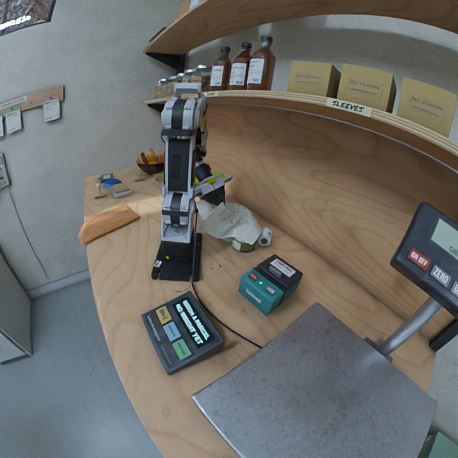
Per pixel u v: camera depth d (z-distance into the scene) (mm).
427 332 367
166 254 512
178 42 673
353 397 206
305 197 640
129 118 1042
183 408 247
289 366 257
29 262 970
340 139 476
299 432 170
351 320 438
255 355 270
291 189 676
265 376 242
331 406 199
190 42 682
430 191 319
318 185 586
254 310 446
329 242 613
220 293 476
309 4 259
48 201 932
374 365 250
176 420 226
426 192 329
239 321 417
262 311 433
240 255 605
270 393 220
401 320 434
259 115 673
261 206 821
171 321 363
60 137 799
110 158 1110
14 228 797
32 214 875
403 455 94
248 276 449
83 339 994
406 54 231
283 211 736
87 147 961
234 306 449
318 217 622
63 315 1079
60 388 658
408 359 325
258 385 229
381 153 397
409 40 197
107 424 609
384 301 488
